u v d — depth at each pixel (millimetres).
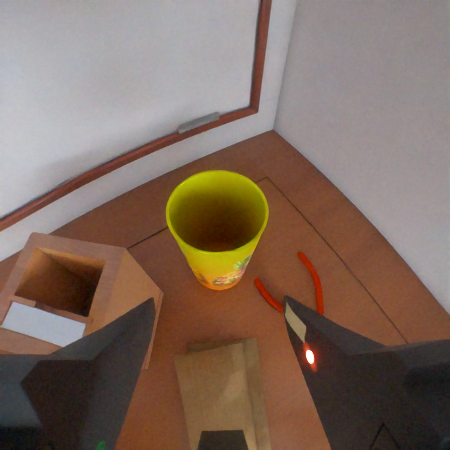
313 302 275
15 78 157
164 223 323
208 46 236
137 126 272
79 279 225
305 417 209
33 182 235
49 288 178
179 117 298
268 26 244
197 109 304
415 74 184
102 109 227
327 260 303
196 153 375
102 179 303
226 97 314
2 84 155
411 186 249
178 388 222
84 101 208
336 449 66
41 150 215
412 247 285
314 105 322
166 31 198
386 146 256
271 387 226
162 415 206
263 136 422
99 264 169
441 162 203
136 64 210
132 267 177
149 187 354
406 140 228
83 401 55
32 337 126
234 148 402
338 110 291
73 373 53
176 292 276
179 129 310
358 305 273
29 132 194
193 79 263
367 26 196
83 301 234
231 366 217
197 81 269
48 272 176
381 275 293
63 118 207
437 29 156
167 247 305
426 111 192
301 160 394
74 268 196
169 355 240
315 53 267
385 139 252
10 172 208
